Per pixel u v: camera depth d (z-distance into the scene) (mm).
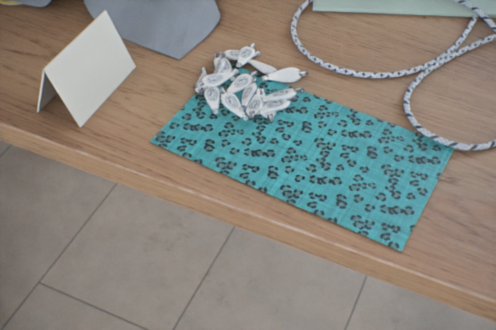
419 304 1304
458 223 498
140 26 662
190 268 1360
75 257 1379
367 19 675
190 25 660
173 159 542
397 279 482
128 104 587
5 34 657
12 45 645
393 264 473
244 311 1293
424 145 551
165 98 593
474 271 468
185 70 620
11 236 1415
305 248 504
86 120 572
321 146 550
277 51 639
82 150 549
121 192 1499
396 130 563
